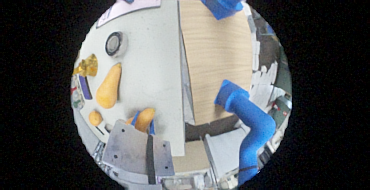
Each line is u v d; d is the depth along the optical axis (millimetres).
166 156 112
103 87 113
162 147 125
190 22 204
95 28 67
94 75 133
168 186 1489
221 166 908
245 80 319
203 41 239
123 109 197
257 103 1521
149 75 163
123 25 101
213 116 398
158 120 221
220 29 216
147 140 116
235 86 272
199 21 203
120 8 67
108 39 95
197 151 1337
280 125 1172
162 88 179
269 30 395
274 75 1177
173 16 110
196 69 284
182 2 159
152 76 164
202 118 395
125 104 189
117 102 185
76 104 109
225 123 1636
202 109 368
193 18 197
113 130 79
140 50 137
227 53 260
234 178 1171
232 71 295
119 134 83
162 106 200
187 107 1310
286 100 1219
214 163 1000
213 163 1040
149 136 125
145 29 117
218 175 727
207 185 1643
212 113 387
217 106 369
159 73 163
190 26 212
